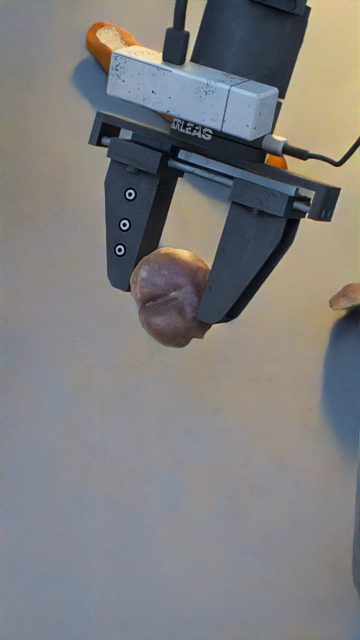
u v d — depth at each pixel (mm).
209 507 870
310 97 1136
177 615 820
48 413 929
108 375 949
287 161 1085
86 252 1031
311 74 1157
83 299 998
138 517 868
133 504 875
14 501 883
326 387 930
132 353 961
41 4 1249
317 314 974
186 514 868
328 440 900
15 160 1106
